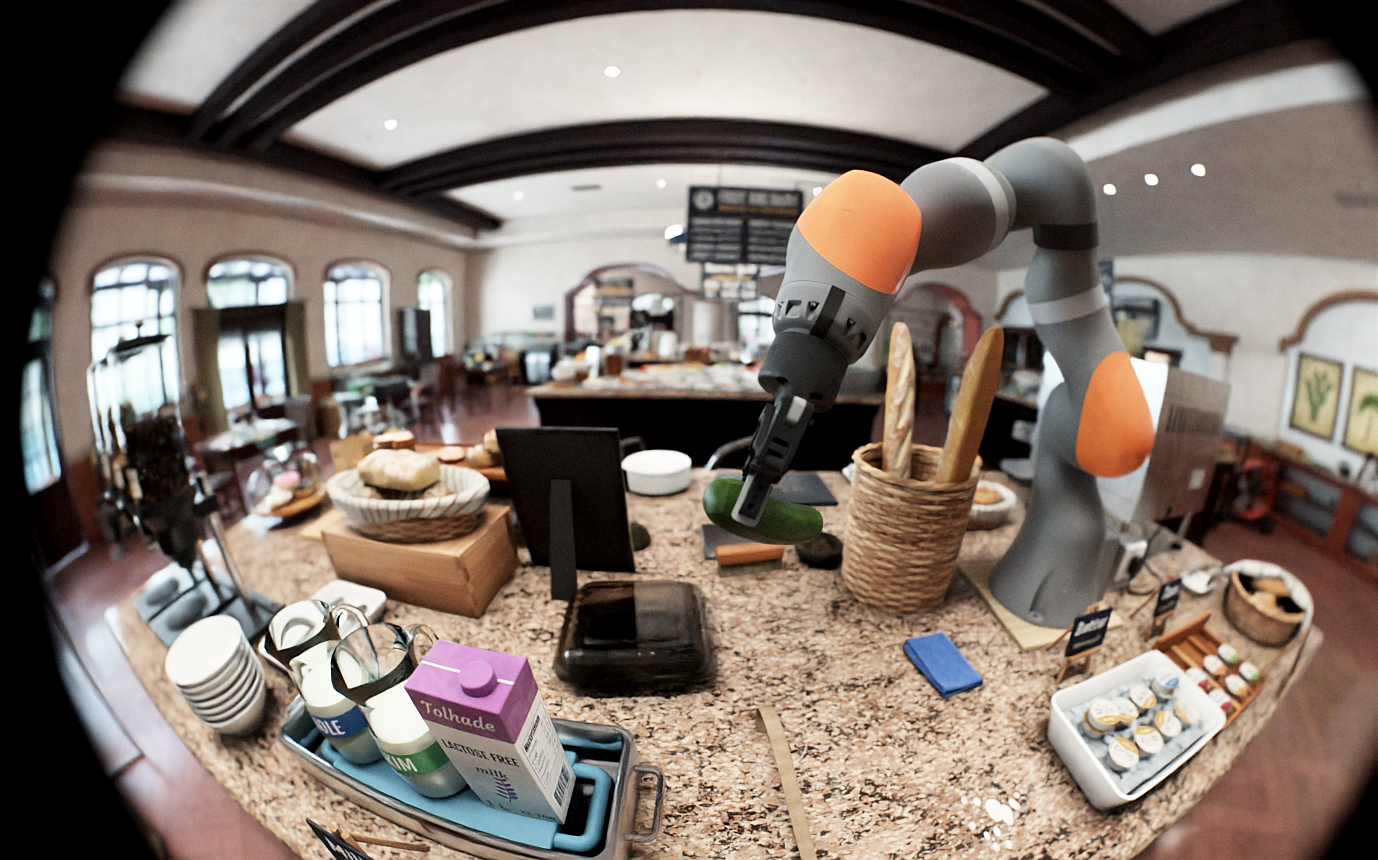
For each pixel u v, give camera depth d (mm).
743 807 327
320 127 2062
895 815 304
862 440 3166
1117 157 2290
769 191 3355
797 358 337
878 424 6312
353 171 3185
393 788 229
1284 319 2056
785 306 351
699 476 1298
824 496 1148
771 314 12293
